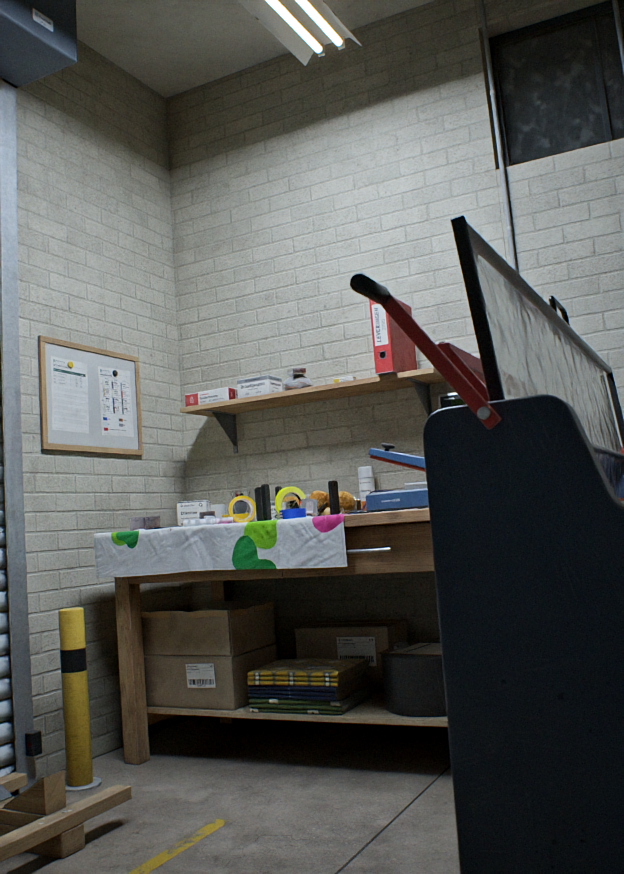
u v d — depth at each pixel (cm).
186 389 399.0
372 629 313.5
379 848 209.0
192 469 393.5
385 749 301.5
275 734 336.1
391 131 359.9
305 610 360.0
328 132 374.5
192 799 259.5
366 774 272.9
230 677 298.3
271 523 279.0
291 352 373.8
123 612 311.8
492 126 342.8
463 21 348.4
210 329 395.4
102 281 358.8
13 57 292.6
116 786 242.6
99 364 348.6
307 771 281.4
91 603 327.4
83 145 358.0
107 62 380.2
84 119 360.6
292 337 374.3
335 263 367.3
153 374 383.3
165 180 411.5
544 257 324.6
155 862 209.6
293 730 340.6
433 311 344.2
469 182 341.5
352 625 321.5
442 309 342.5
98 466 341.8
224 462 385.5
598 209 316.3
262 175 389.1
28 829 209.2
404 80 359.0
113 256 367.6
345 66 373.3
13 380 294.4
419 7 358.6
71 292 340.2
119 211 375.3
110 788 241.0
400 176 356.2
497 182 336.0
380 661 311.0
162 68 392.8
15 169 307.5
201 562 290.4
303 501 295.0
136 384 368.4
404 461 275.2
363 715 274.4
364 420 354.6
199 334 398.1
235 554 284.1
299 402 364.5
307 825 229.5
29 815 221.6
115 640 337.0
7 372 292.3
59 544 316.1
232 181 396.8
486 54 340.2
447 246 343.7
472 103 343.6
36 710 294.5
